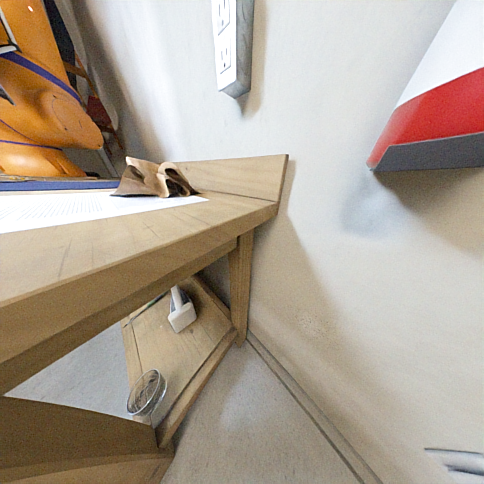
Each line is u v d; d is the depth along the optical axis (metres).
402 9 0.152
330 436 0.513
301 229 0.305
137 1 0.400
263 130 0.281
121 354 0.704
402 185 0.185
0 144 0.508
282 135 0.259
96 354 0.711
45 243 0.123
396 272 0.224
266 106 0.261
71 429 0.205
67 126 0.490
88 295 0.094
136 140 0.873
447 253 0.185
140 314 0.673
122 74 0.633
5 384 0.127
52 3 0.686
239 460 0.472
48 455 0.175
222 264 0.704
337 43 0.182
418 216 0.187
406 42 0.155
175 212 0.213
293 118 0.238
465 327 0.204
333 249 0.274
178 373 0.488
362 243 0.238
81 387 0.619
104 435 0.248
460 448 0.276
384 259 0.227
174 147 0.571
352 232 0.241
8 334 0.078
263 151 0.297
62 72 0.513
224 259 0.662
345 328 0.330
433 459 0.313
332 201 0.243
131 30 0.466
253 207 0.248
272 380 0.615
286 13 0.205
